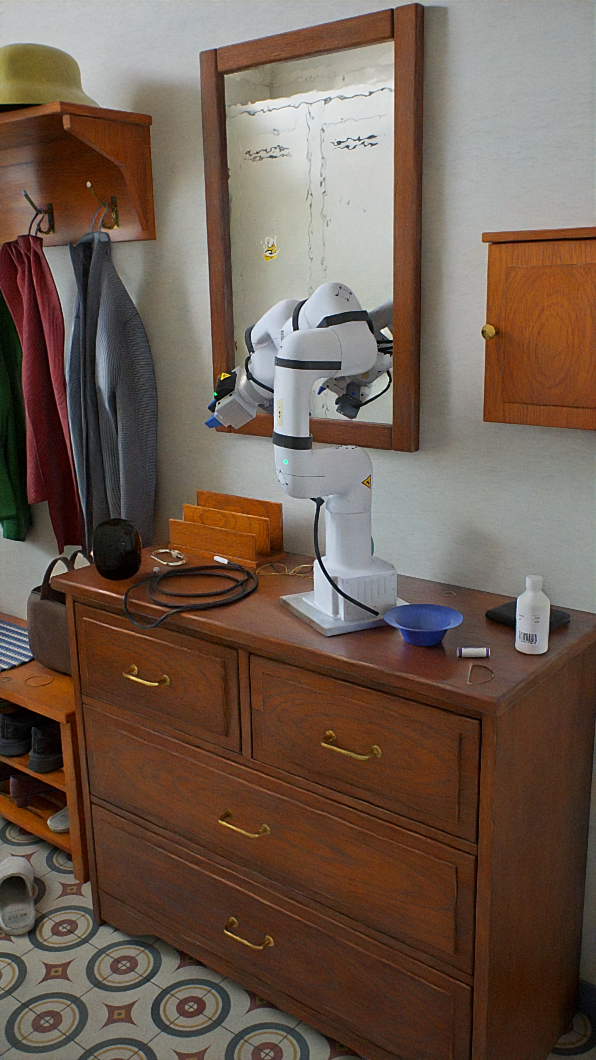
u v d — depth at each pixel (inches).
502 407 63.29
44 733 91.40
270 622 64.81
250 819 68.31
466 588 71.03
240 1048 70.59
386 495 74.80
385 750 59.01
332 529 64.03
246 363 69.61
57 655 92.04
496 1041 60.69
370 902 62.58
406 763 58.18
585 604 66.21
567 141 60.29
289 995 70.33
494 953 58.33
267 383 69.04
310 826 64.60
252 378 69.13
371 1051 66.06
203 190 79.89
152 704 72.57
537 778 59.83
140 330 86.45
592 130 59.19
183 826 73.38
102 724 77.27
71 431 88.96
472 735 54.92
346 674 60.05
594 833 69.59
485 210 64.68
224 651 66.56
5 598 112.08
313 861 65.15
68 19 85.52
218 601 68.55
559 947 67.76
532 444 66.16
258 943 70.70
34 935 83.39
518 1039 63.82
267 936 69.79
